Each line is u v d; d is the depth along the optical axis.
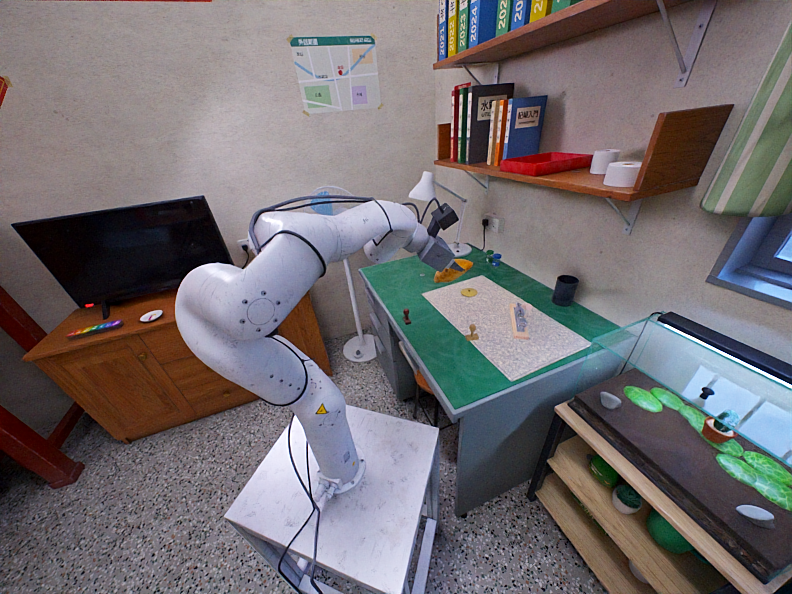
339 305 2.104
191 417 1.670
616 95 0.816
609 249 0.950
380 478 0.704
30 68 1.100
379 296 1.279
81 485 1.420
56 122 1.189
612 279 0.967
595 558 0.956
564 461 0.998
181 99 1.289
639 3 0.613
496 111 1.035
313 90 1.442
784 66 0.468
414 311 1.156
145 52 1.184
